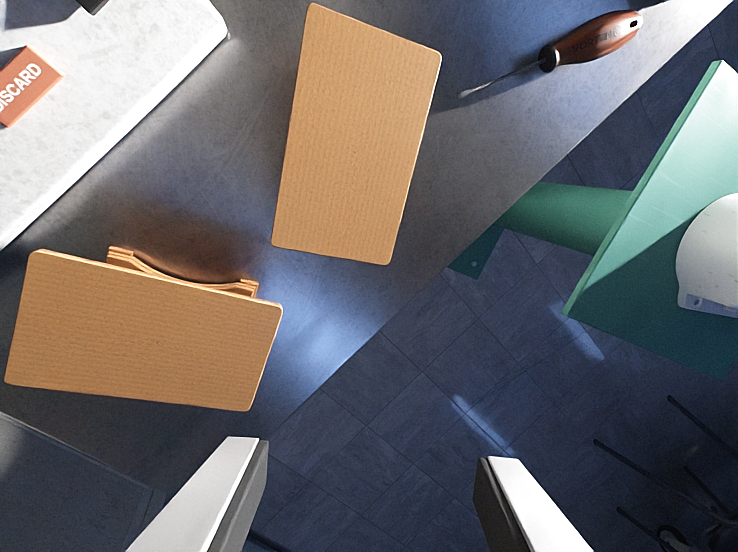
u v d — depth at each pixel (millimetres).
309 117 212
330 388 1411
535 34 296
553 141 326
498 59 294
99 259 265
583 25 286
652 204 504
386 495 1634
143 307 220
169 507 58
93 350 221
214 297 229
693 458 2091
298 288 307
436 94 290
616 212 642
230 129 262
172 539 53
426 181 308
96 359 222
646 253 526
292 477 1483
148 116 248
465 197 321
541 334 1593
